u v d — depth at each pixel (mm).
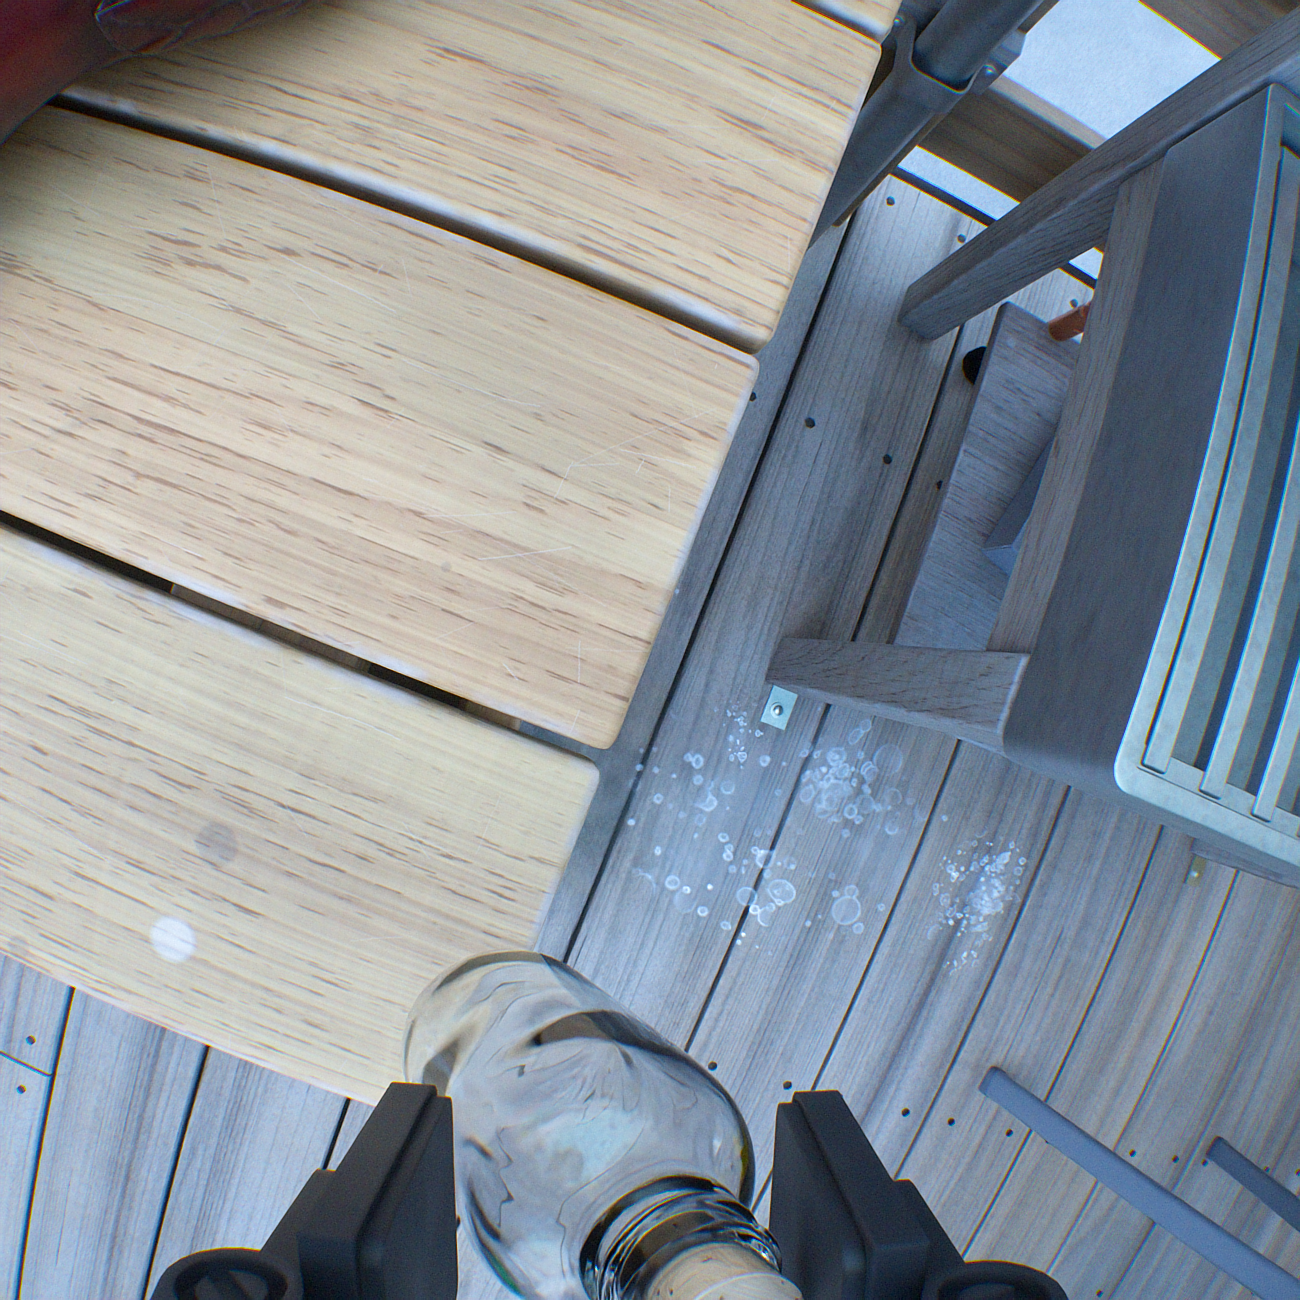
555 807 247
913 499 891
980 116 658
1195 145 431
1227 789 397
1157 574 374
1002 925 923
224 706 233
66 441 224
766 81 249
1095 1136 957
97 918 229
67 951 228
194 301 228
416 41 234
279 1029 237
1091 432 481
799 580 876
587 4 240
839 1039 902
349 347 235
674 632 860
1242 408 391
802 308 868
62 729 226
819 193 253
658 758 862
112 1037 790
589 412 245
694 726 866
